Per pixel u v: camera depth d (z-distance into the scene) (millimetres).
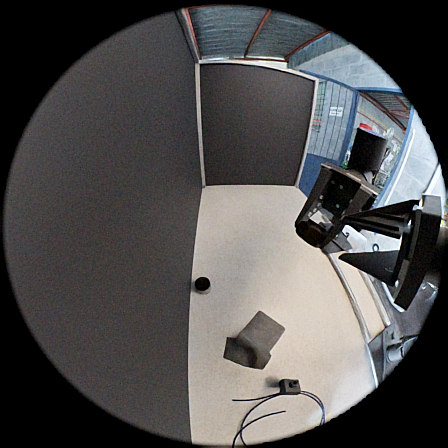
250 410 138
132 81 86
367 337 206
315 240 158
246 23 625
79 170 60
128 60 62
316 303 352
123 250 118
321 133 1674
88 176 70
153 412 57
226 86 521
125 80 75
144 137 149
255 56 1735
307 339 272
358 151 146
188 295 371
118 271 105
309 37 685
